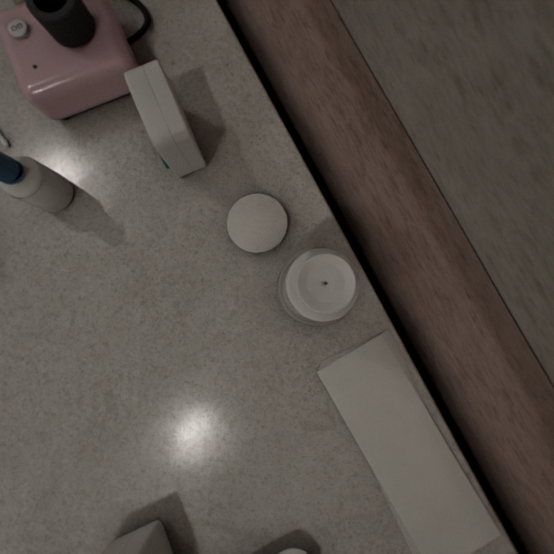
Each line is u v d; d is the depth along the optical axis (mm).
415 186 219
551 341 172
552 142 123
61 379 335
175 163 315
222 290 343
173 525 322
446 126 168
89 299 342
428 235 234
